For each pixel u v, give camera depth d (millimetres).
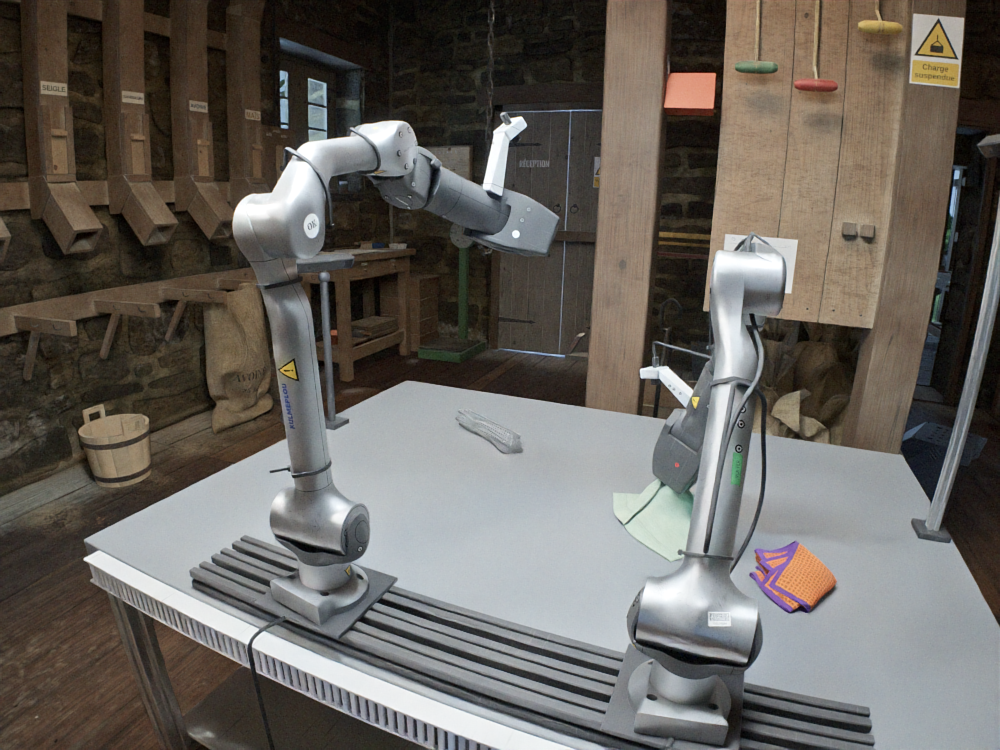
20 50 2050
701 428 860
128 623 884
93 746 1177
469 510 1007
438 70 4692
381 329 4663
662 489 950
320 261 1239
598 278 1609
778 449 1292
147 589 750
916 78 1239
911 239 1355
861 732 518
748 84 1433
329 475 660
